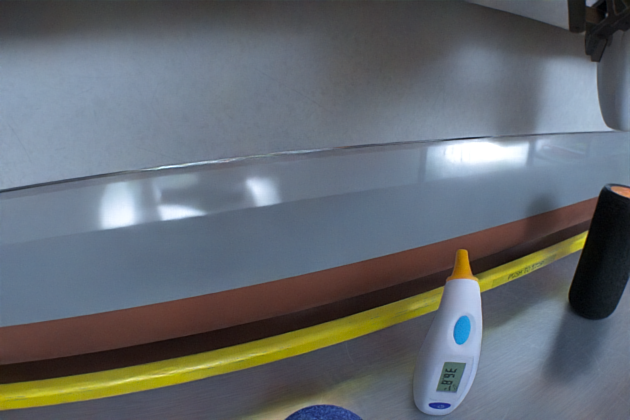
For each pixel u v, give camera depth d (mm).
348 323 328
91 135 234
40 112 210
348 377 328
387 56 288
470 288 247
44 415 258
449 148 5157
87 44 200
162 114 247
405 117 331
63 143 228
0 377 290
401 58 293
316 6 244
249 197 1979
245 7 227
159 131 253
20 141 214
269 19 238
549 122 424
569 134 464
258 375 331
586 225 635
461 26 295
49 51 192
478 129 378
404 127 337
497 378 312
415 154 2309
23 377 298
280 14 238
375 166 2221
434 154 4793
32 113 208
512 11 247
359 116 312
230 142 281
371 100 307
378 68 291
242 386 317
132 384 258
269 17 237
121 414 274
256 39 243
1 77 186
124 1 195
